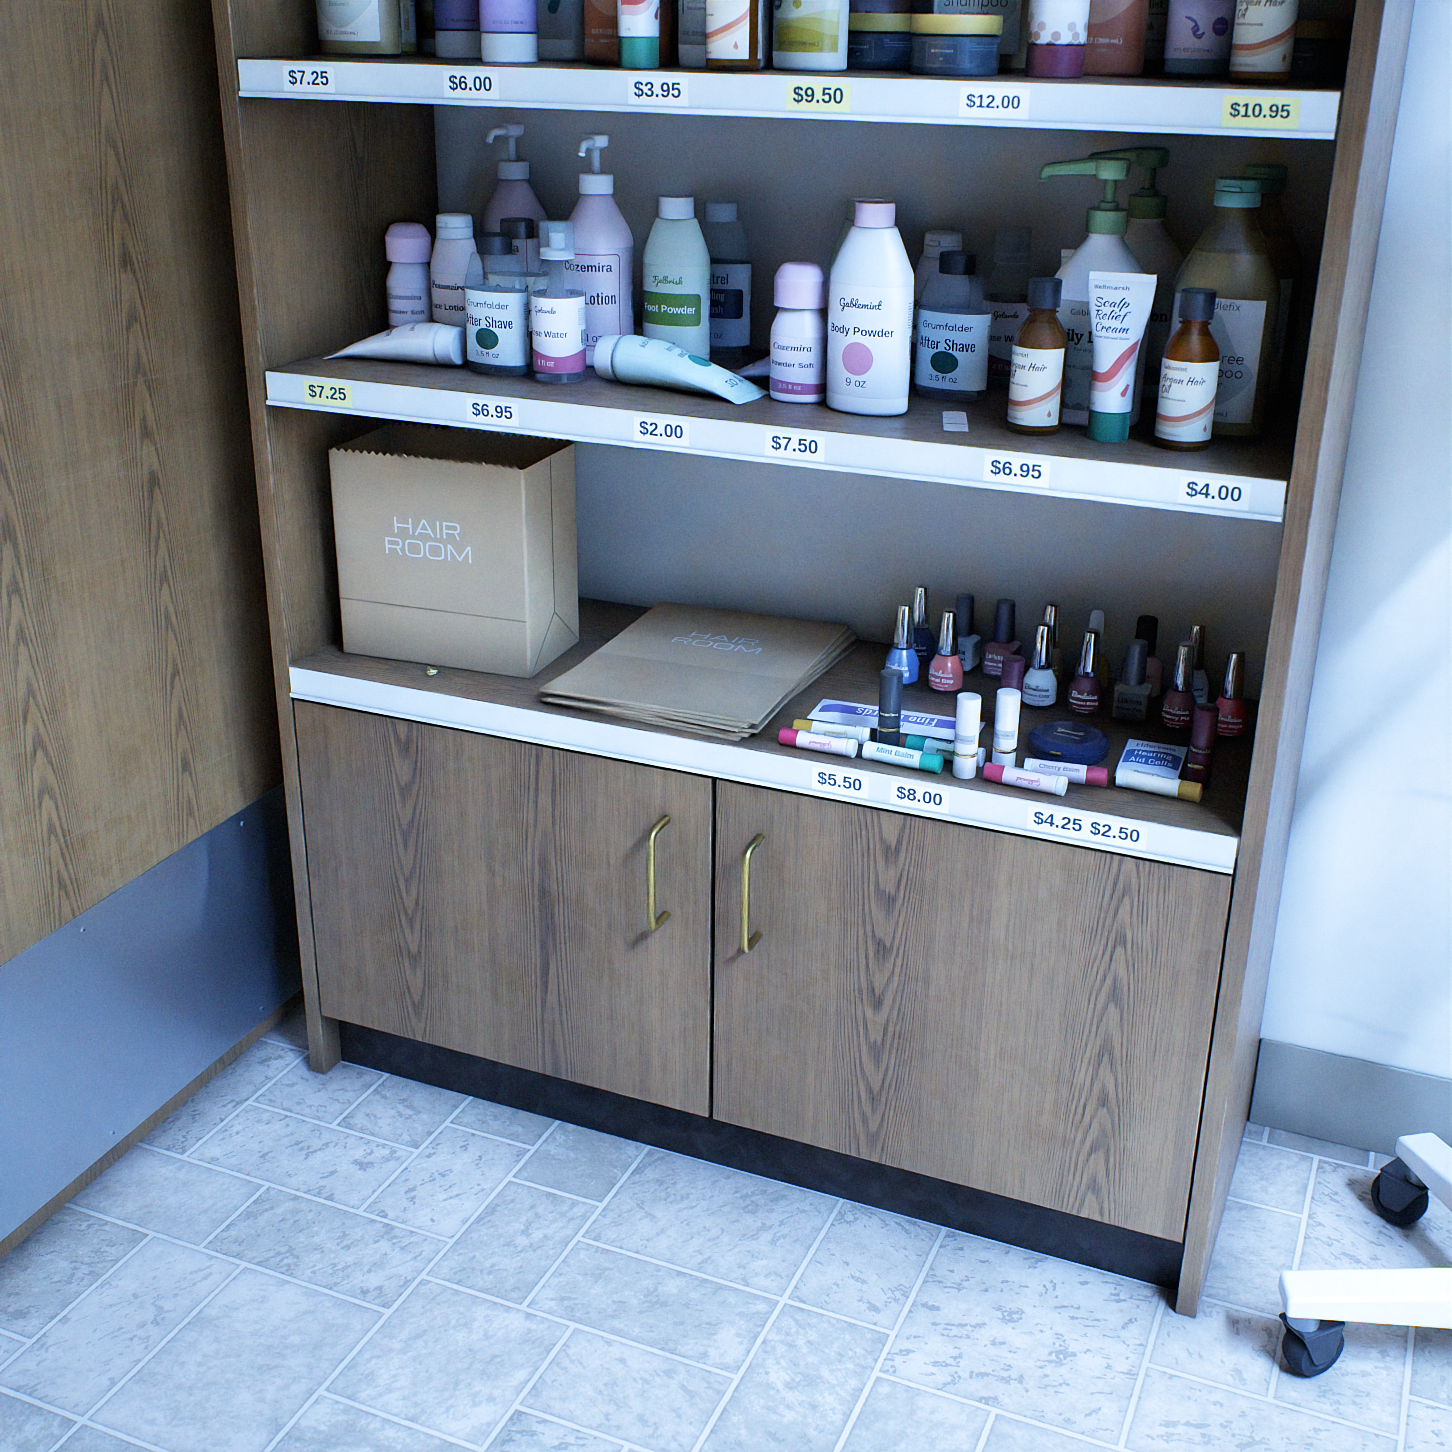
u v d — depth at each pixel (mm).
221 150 1592
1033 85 1207
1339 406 1317
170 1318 1487
